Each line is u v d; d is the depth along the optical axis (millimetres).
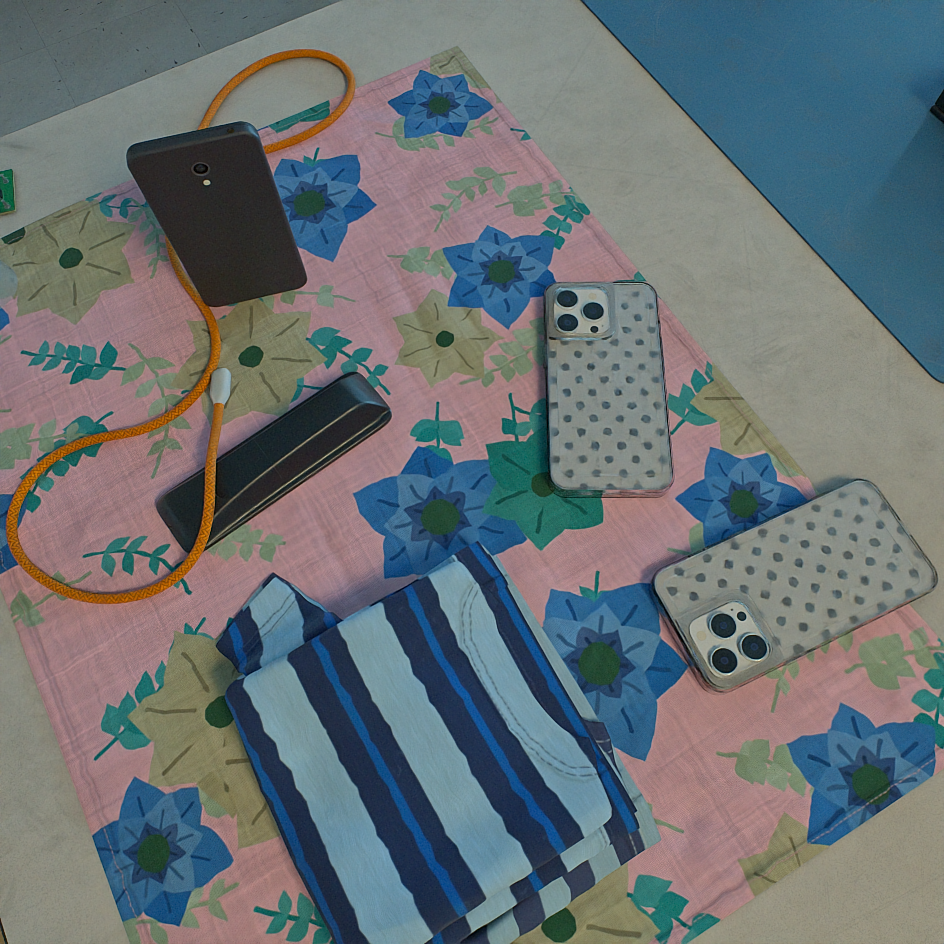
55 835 415
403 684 423
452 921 369
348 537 474
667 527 473
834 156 582
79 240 564
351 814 399
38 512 484
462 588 437
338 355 524
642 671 441
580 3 652
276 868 406
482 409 506
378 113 607
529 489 484
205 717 435
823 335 525
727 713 431
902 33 630
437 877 377
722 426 499
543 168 583
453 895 370
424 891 373
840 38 629
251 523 479
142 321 537
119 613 459
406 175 582
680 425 499
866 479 485
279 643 434
